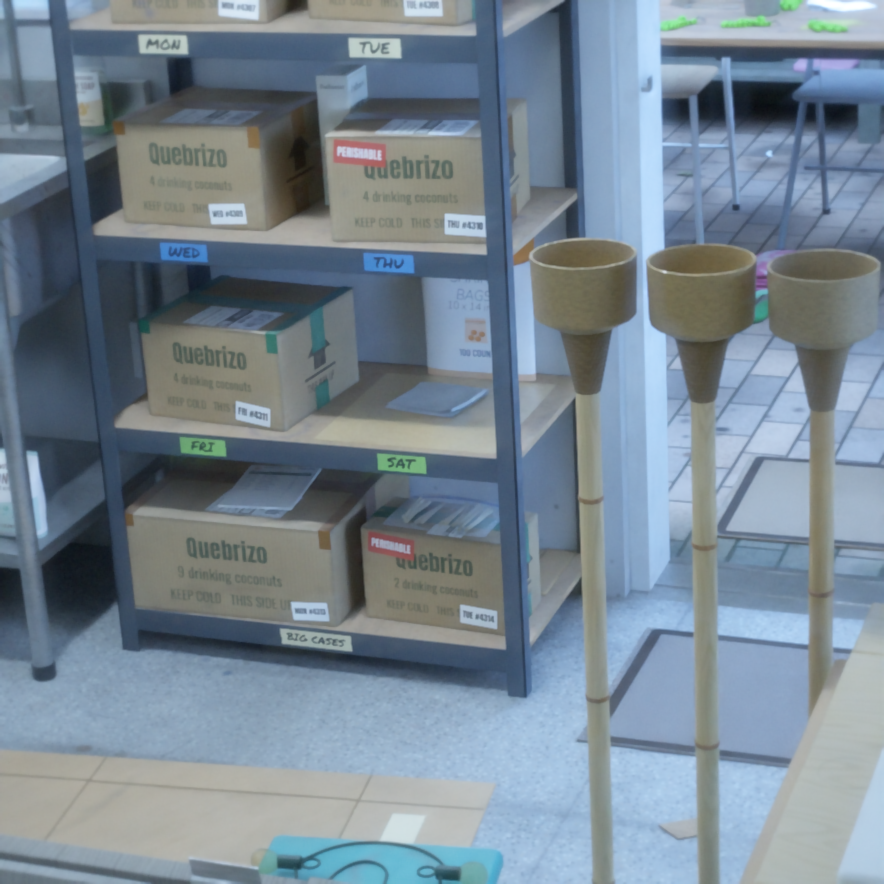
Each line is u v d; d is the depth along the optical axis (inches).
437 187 146.62
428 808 142.18
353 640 159.19
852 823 69.25
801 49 220.55
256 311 159.35
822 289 82.84
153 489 166.16
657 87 161.63
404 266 147.23
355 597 162.86
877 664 79.08
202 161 152.91
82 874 71.14
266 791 145.29
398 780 145.71
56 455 177.30
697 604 91.14
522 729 151.70
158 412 161.17
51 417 182.49
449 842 138.22
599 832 96.67
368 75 162.16
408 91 161.54
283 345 155.32
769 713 151.49
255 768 148.20
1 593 177.14
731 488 189.23
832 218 264.83
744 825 138.64
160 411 161.06
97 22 151.23
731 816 139.72
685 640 162.45
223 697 158.44
